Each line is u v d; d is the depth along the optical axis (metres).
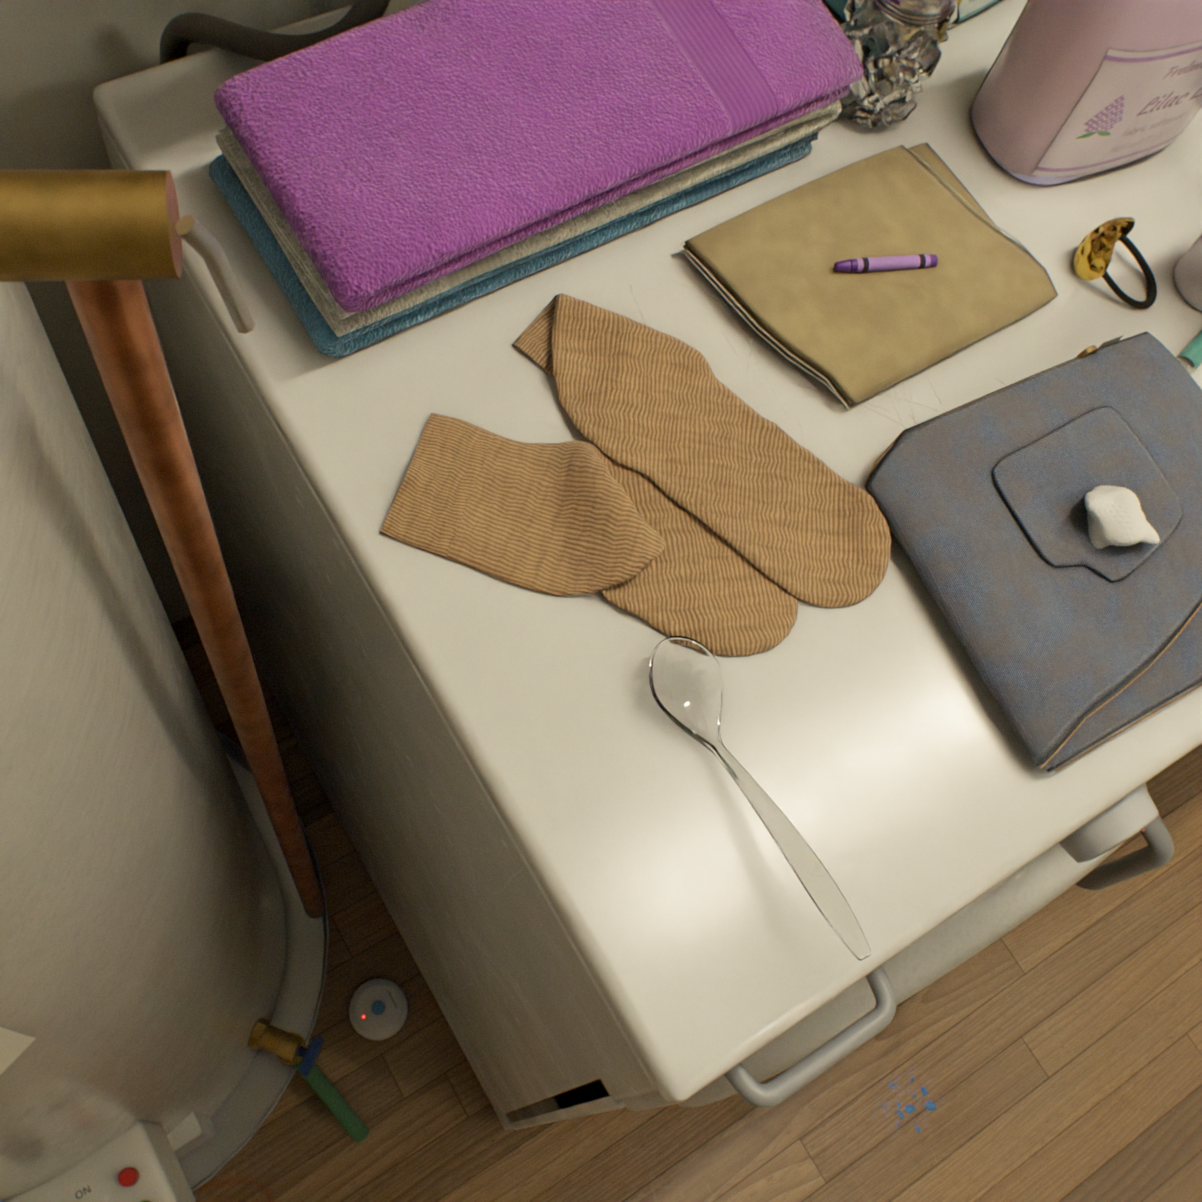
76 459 0.524
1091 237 0.791
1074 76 0.750
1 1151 0.791
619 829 0.620
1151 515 0.709
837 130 0.827
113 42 0.863
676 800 0.630
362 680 0.845
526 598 0.662
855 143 0.824
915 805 0.648
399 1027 1.476
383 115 0.667
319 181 0.648
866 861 0.632
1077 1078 1.588
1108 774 0.670
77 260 0.357
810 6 0.751
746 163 0.774
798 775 0.645
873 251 0.768
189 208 0.729
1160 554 0.702
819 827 0.636
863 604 0.690
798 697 0.662
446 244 0.654
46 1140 0.857
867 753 0.655
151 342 0.413
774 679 0.664
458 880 0.867
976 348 0.771
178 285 0.786
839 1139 1.518
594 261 0.756
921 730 0.665
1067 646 0.669
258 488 0.876
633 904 0.607
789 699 0.661
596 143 0.690
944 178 0.816
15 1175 0.900
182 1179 1.110
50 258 0.355
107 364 0.412
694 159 0.724
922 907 0.627
